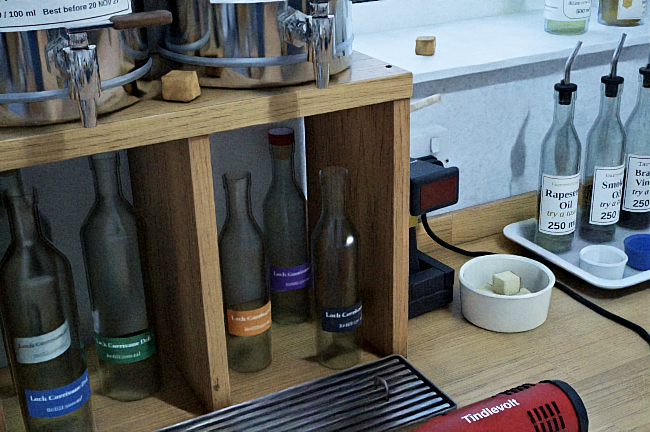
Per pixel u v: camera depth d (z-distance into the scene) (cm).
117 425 91.4
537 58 122.2
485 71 122.0
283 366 100.5
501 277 107.8
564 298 113.0
